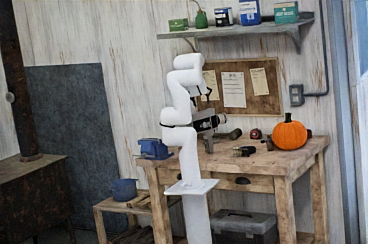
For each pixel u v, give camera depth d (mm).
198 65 3240
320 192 3843
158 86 4439
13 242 4273
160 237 4007
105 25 4551
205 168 3617
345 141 3820
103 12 4530
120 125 4725
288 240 3497
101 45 4620
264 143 3843
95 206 4427
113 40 4548
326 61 3698
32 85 5038
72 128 4920
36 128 5145
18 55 4496
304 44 3770
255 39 3937
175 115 3198
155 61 4396
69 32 4756
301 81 3844
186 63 3283
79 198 5088
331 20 3636
